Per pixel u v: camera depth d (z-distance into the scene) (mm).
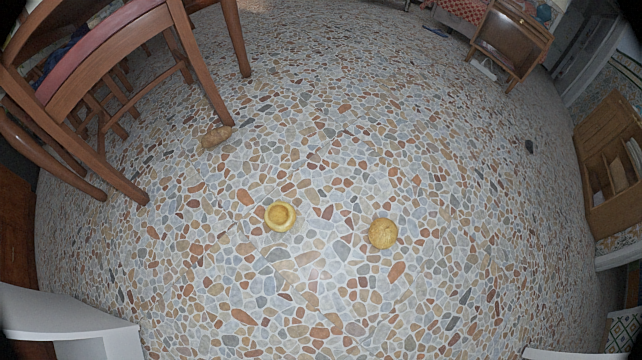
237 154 522
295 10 1070
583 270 338
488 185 515
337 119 584
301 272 406
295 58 734
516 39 618
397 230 425
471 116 649
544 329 278
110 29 133
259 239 432
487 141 598
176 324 325
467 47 1046
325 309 374
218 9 1244
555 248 412
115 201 441
